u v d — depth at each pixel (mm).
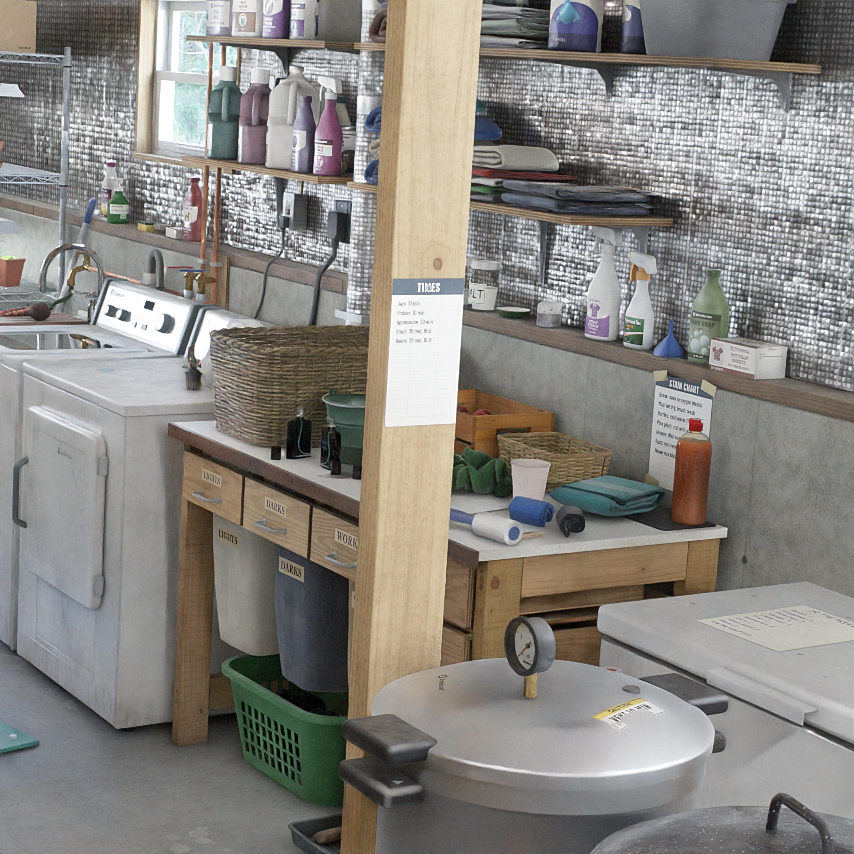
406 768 1836
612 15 4844
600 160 4909
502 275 5297
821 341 4284
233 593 5111
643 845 1647
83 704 5640
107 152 7442
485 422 4776
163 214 7051
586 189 4698
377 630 2041
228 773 5166
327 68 6027
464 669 1963
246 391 4964
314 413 4965
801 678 3384
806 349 4323
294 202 6134
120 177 7362
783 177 4364
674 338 4620
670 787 1818
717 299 4468
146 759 5232
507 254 5273
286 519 4728
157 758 5245
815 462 4157
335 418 4791
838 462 4100
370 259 5492
